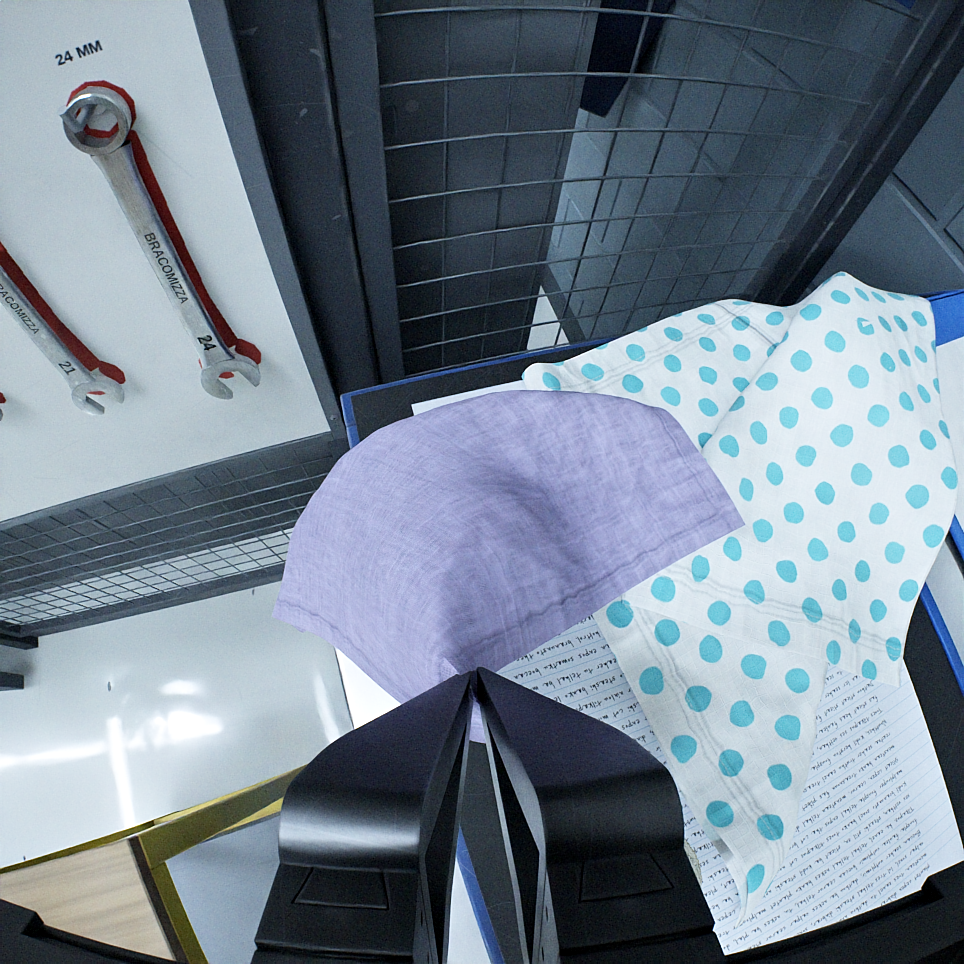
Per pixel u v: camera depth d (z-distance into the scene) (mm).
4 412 369
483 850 192
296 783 62
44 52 168
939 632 237
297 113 278
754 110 616
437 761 73
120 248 291
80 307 317
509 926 177
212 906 700
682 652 228
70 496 521
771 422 266
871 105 380
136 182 244
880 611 239
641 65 815
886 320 265
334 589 242
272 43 232
